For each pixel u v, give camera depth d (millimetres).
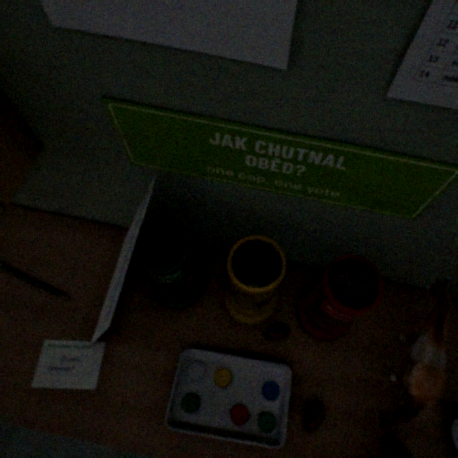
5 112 442
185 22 299
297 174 458
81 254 719
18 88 422
